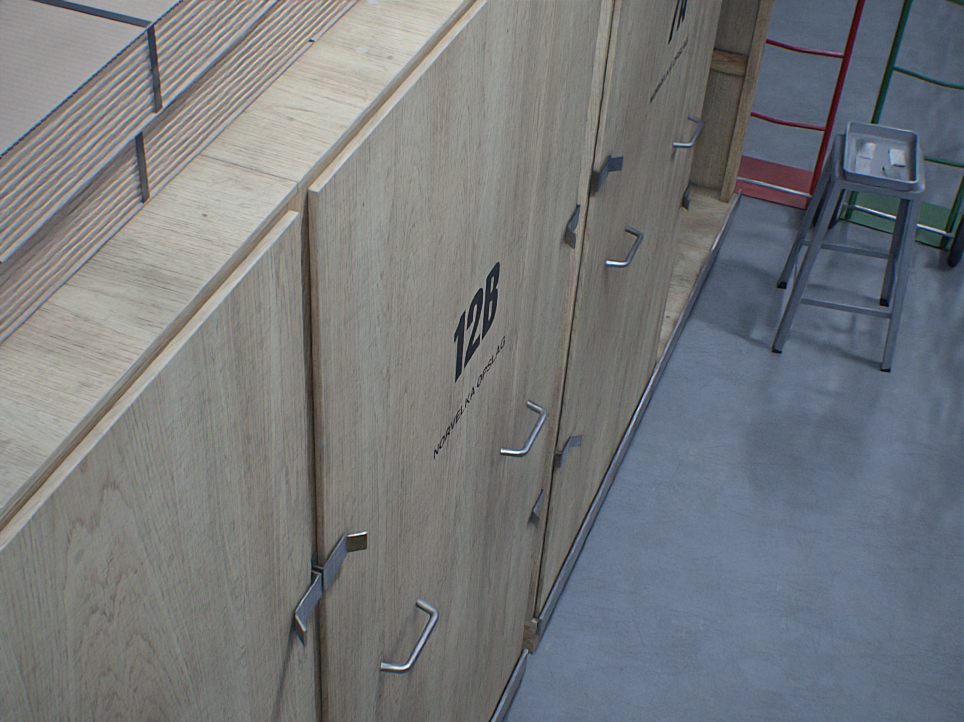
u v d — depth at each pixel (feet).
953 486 13.696
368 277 5.341
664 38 9.523
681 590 12.506
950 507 13.480
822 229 14.116
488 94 6.113
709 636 12.140
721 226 16.004
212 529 4.622
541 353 8.706
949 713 11.690
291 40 5.077
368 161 4.993
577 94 7.647
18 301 3.916
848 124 14.301
